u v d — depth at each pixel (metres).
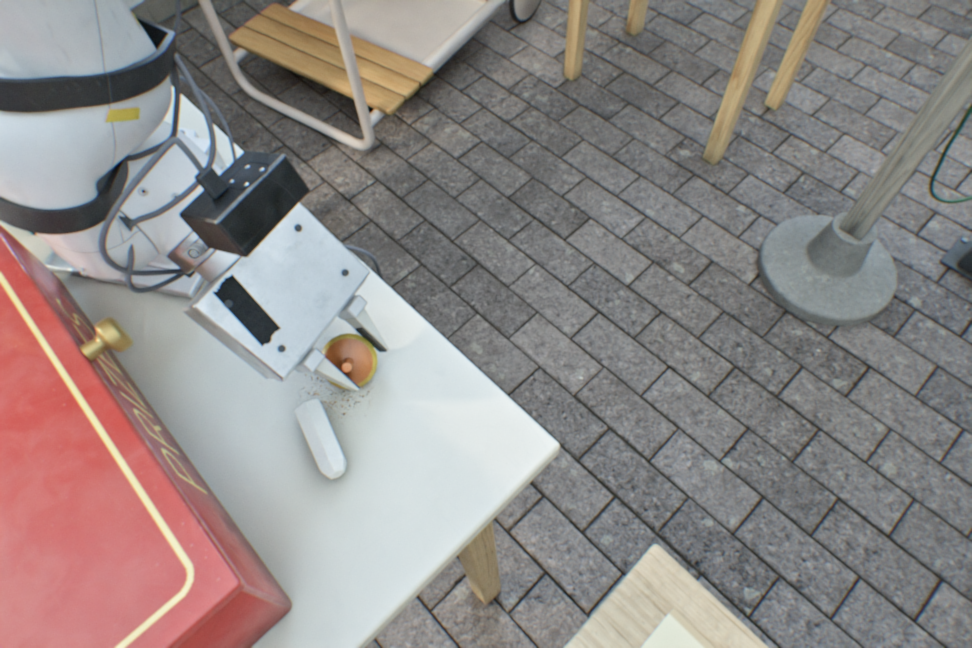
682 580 0.491
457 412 0.554
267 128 1.826
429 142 1.760
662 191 1.621
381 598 0.477
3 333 0.474
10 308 0.486
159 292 0.639
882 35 1.903
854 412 1.282
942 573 1.117
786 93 1.719
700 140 1.710
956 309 1.395
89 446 0.422
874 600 1.099
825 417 1.279
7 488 0.409
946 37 1.883
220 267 0.472
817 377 1.332
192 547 0.384
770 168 1.643
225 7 2.152
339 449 0.521
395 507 0.512
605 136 1.736
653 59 1.901
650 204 1.600
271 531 0.507
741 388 1.323
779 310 1.417
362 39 1.774
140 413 0.497
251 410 0.564
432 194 1.654
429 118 1.809
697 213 1.577
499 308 1.458
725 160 1.668
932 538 1.148
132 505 0.399
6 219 0.370
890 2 1.985
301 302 0.506
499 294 1.478
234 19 2.113
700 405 1.306
